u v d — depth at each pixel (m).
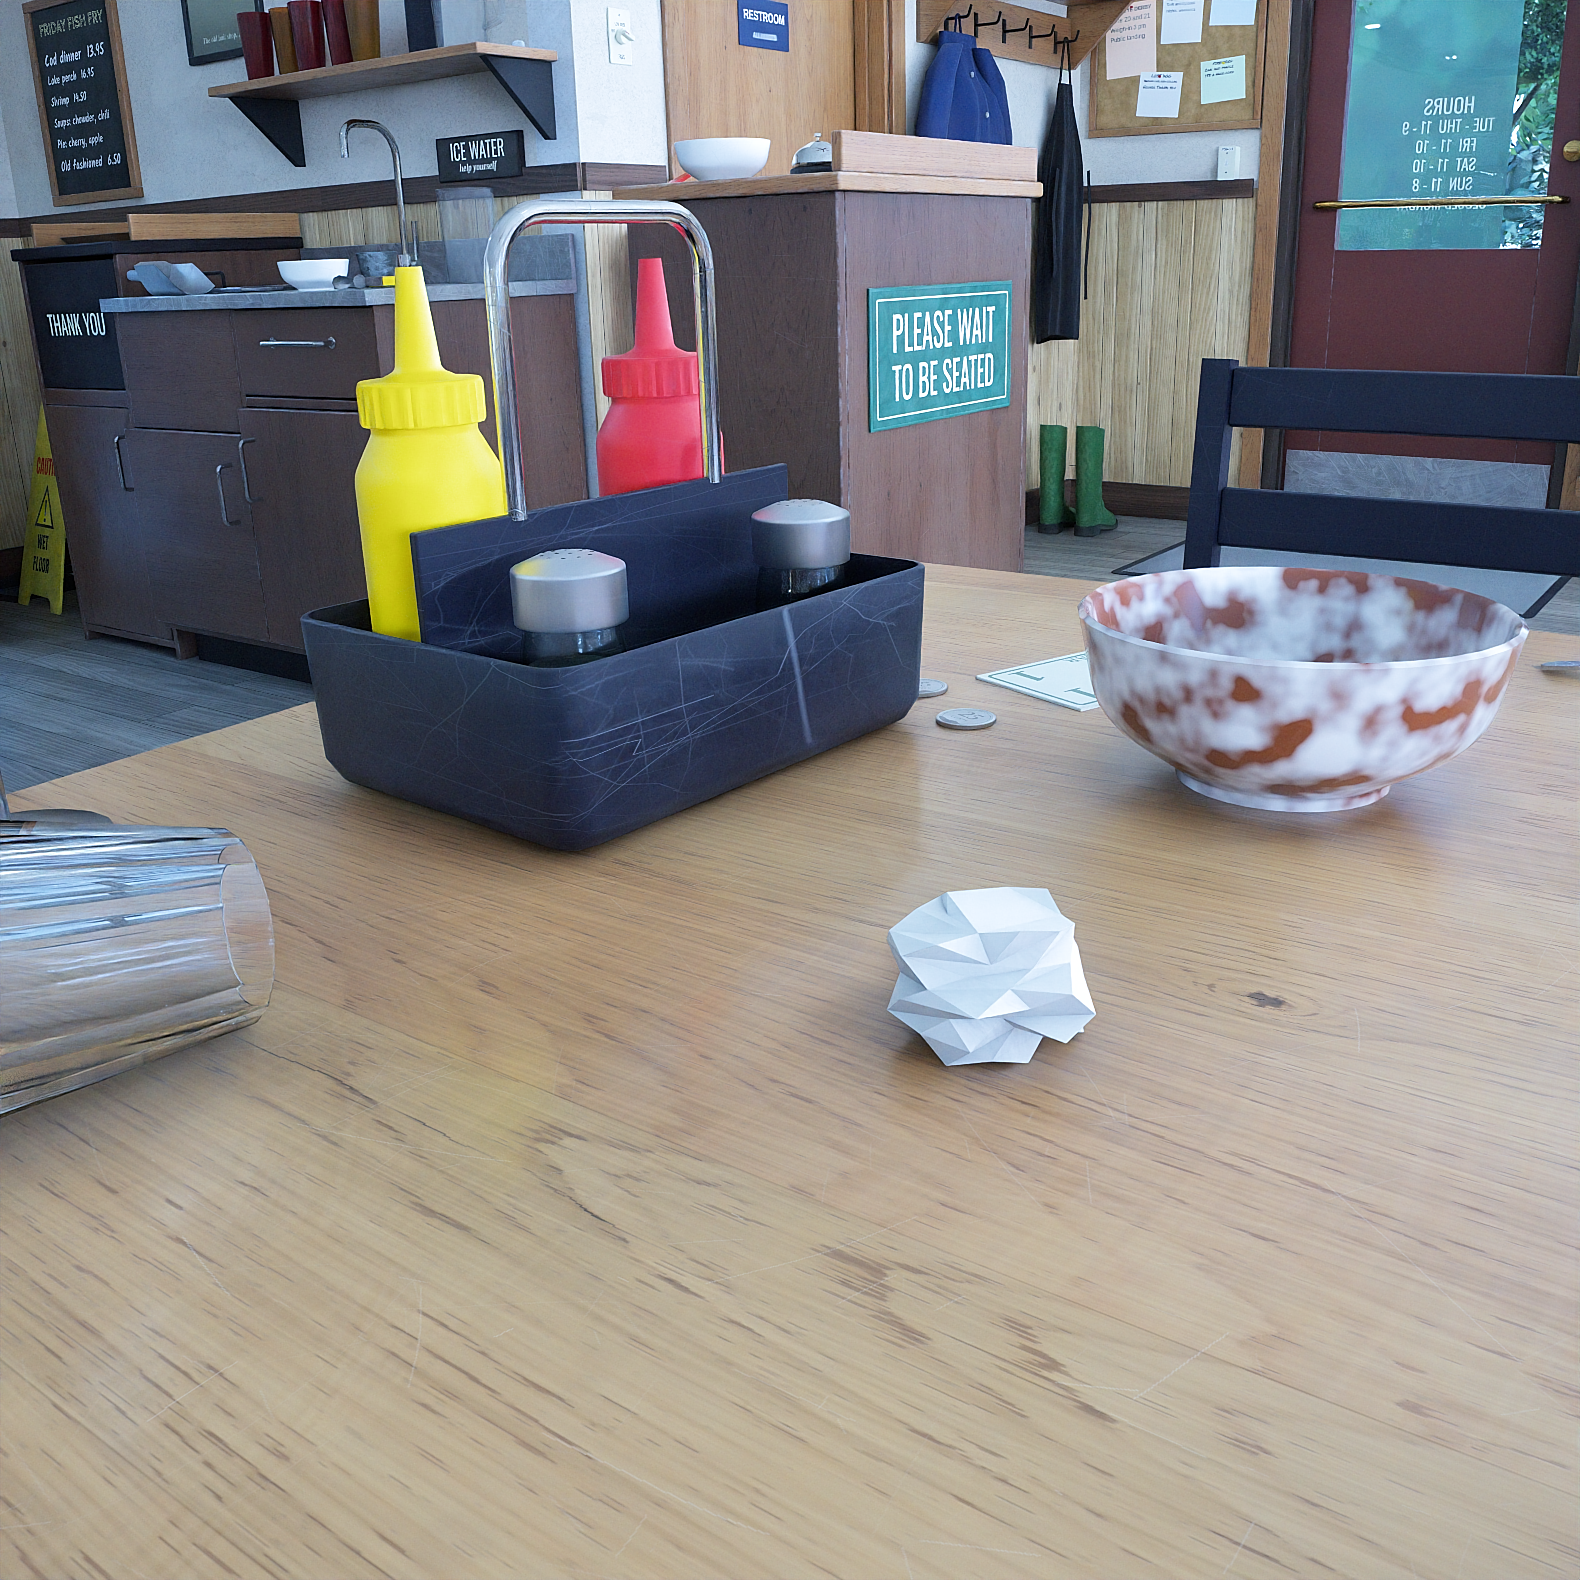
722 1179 0.309
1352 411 1.073
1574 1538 0.214
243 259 3.739
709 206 2.208
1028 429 5.218
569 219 0.498
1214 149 4.886
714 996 0.386
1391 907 0.425
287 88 3.471
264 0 3.713
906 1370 0.254
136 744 3.133
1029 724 0.598
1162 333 5.176
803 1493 0.229
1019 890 0.372
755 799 0.525
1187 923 0.419
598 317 3.409
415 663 0.487
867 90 4.183
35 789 0.557
